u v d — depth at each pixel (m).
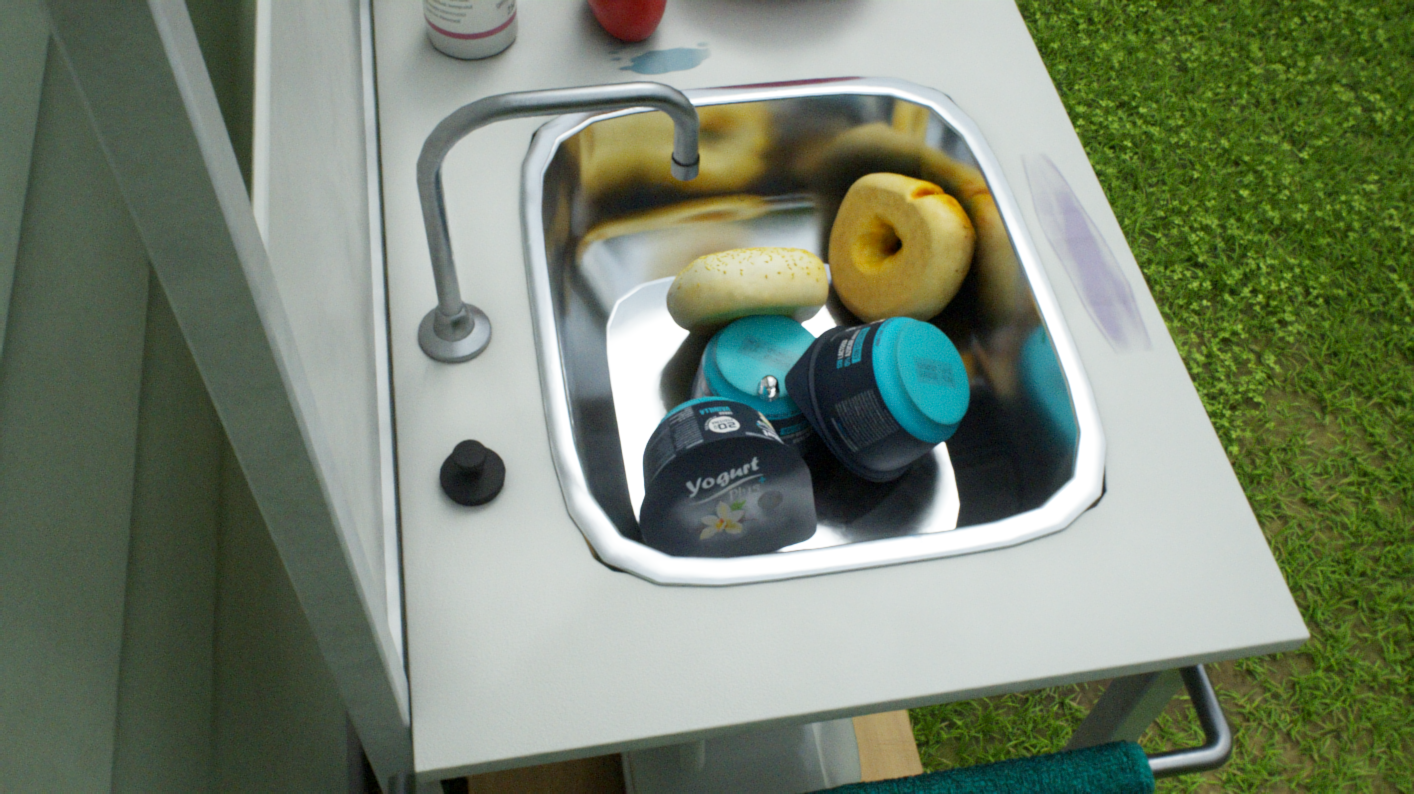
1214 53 2.173
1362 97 2.127
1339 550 1.651
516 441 0.742
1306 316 1.860
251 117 1.204
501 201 0.844
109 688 0.619
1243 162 2.032
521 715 0.652
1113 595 0.703
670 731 0.651
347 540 0.506
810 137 0.937
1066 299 0.817
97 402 0.660
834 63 0.931
